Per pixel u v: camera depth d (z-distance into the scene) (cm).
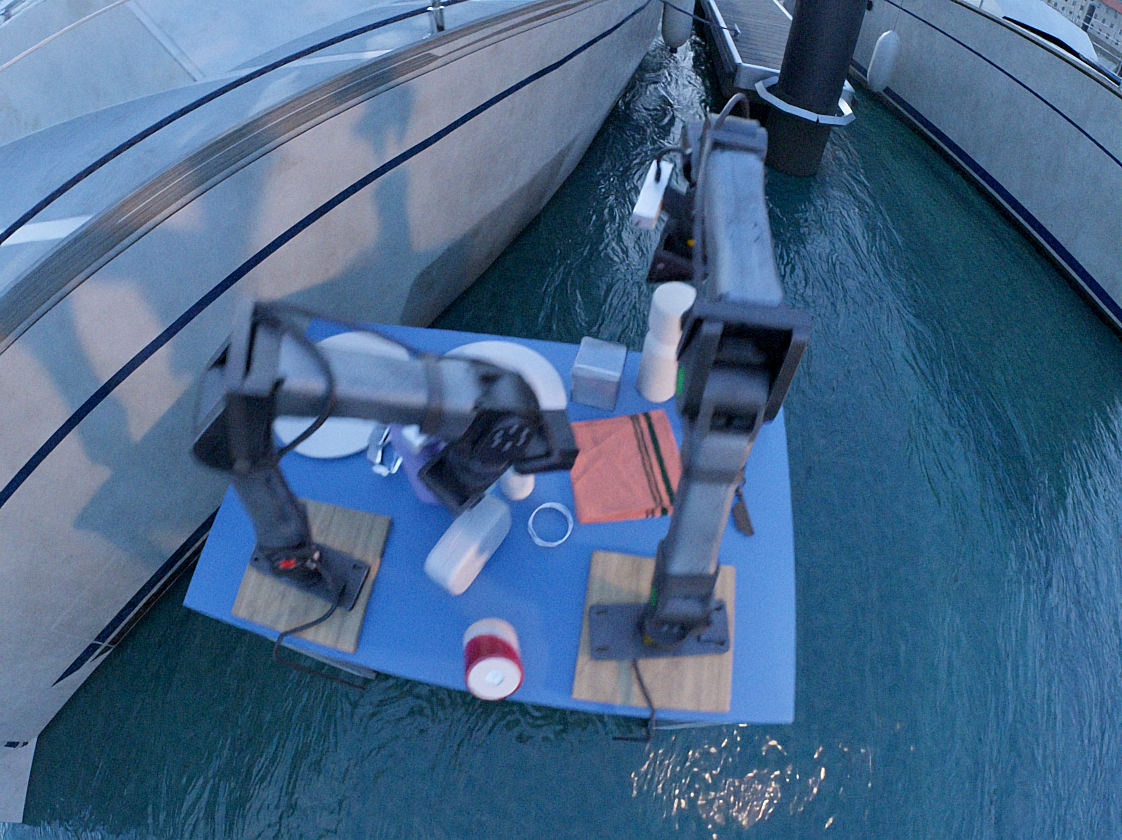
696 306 38.0
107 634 125.5
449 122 122.7
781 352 42.5
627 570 71.1
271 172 84.1
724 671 62.8
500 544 74.7
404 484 79.9
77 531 88.2
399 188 124.1
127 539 107.7
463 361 47.6
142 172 70.8
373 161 108.3
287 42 117.2
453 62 106.4
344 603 66.7
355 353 41.9
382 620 67.8
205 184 72.9
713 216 43.5
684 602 54.8
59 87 98.5
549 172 221.6
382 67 90.8
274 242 97.5
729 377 43.1
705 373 41.4
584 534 75.7
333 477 80.3
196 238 77.7
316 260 114.8
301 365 37.8
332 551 70.9
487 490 64.9
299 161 88.6
